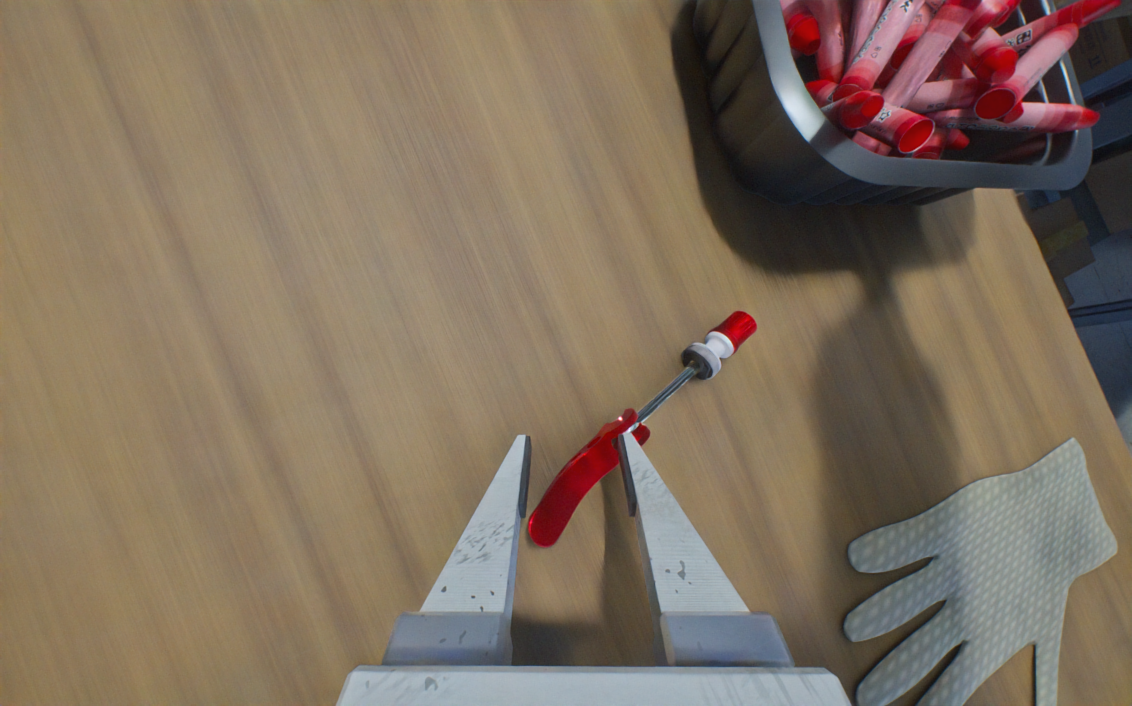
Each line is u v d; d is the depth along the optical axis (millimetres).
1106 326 1779
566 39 195
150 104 140
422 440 151
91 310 128
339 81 160
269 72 153
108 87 137
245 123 148
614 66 201
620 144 195
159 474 127
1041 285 282
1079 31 1558
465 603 98
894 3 174
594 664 158
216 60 148
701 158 209
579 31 198
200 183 141
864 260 234
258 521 133
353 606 137
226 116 147
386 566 142
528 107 184
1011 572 230
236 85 149
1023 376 262
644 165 198
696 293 196
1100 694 241
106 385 126
